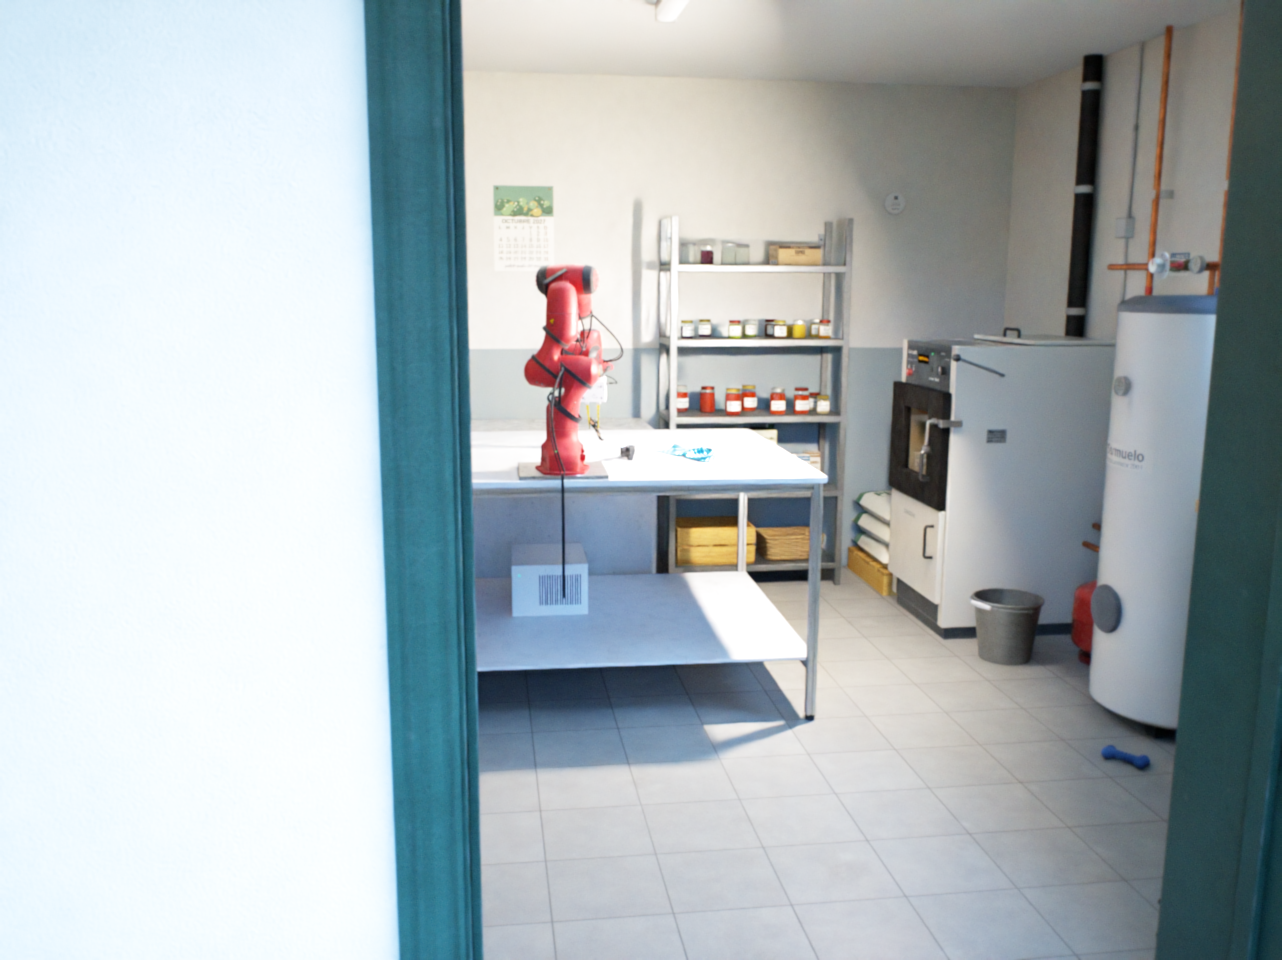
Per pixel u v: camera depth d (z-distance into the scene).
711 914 2.803
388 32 1.040
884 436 6.172
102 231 1.054
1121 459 3.864
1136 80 4.813
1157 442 3.726
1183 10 4.232
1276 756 1.382
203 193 1.060
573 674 4.521
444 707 1.167
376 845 1.198
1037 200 5.744
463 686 1.180
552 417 3.703
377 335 1.085
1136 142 4.860
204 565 1.122
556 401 3.849
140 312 1.071
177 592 1.123
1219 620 1.495
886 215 5.956
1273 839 1.397
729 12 4.320
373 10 1.033
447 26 1.063
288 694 1.156
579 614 4.542
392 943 1.220
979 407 4.791
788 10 4.283
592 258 5.790
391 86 1.048
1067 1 4.115
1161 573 3.769
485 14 4.369
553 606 4.523
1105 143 5.103
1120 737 3.910
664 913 2.807
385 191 1.064
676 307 5.503
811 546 3.942
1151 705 3.848
